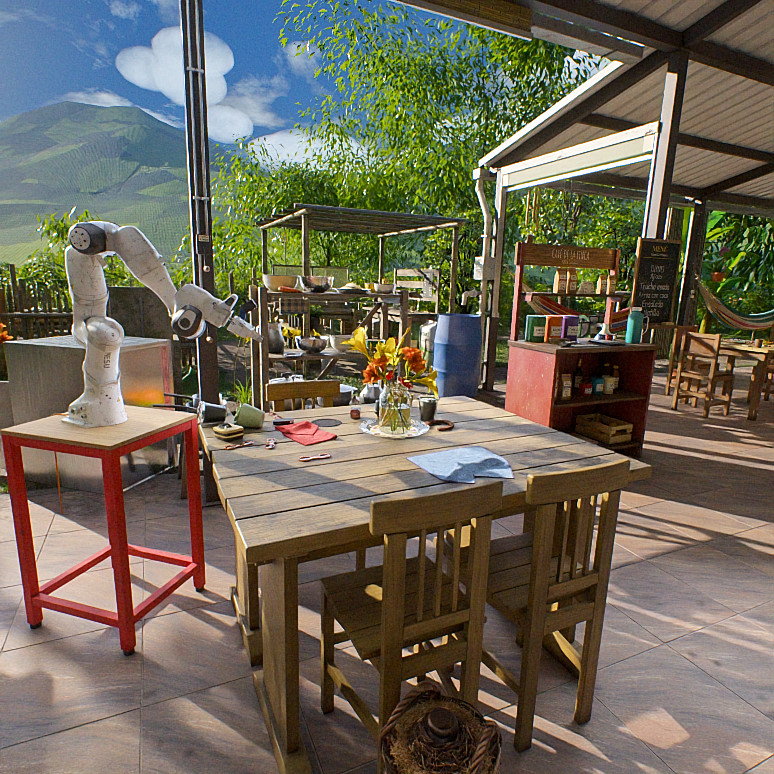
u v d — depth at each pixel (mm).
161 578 2244
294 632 1286
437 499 1148
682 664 1826
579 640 1933
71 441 1659
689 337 5465
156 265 1693
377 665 1257
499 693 1672
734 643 1943
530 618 1372
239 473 1439
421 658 1237
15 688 1633
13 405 3135
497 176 5854
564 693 1680
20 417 3139
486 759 1062
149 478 3326
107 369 1803
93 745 1445
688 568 2454
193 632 1912
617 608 2132
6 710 1551
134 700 1601
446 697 1210
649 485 3469
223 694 1634
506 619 2041
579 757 1454
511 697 1657
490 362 6244
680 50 3801
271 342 3228
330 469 1491
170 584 1975
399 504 1115
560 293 3775
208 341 2644
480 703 1630
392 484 1395
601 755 1462
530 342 3759
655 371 8209
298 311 3376
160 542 2544
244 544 1065
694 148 5903
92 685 1654
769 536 2799
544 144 5566
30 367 3035
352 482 1400
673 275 4238
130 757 1413
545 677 1746
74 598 2089
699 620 2071
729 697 1684
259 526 1139
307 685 1680
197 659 1779
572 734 1527
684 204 7570
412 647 1872
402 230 9312
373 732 1309
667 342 7764
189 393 5716
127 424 1849
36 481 3209
